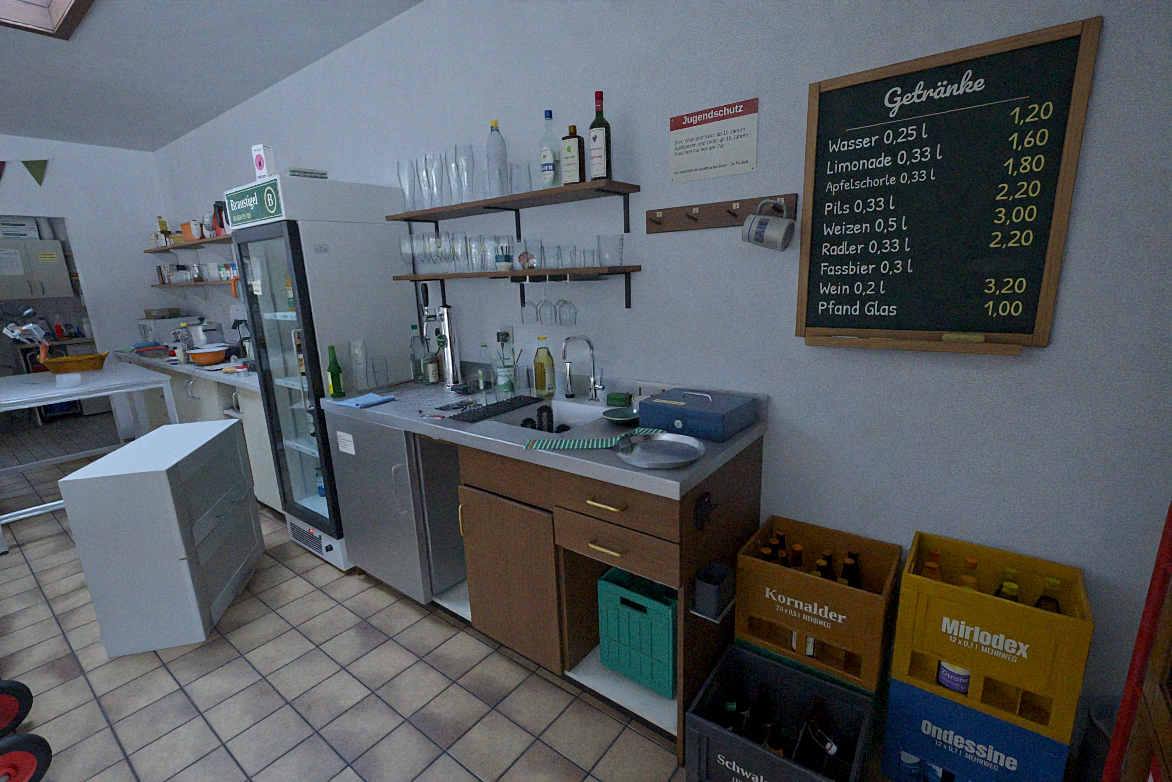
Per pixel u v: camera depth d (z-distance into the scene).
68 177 4.400
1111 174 1.185
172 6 2.327
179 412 4.001
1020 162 1.262
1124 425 1.255
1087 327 1.260
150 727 1.770
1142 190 1.161
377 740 1.684
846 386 1.615
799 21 1.493
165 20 2.446
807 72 1.507
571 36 1.947
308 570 2.694
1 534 2.962
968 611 1.283
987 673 1.282
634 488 1.386
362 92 2.770
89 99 3.416
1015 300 1.320
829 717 1.473
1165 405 1.207
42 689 1.959
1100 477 1.301
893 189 1.427
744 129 1.638
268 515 3.349
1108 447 1.281
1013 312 1.327
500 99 2.213
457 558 2.281
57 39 2.587
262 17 2.455
